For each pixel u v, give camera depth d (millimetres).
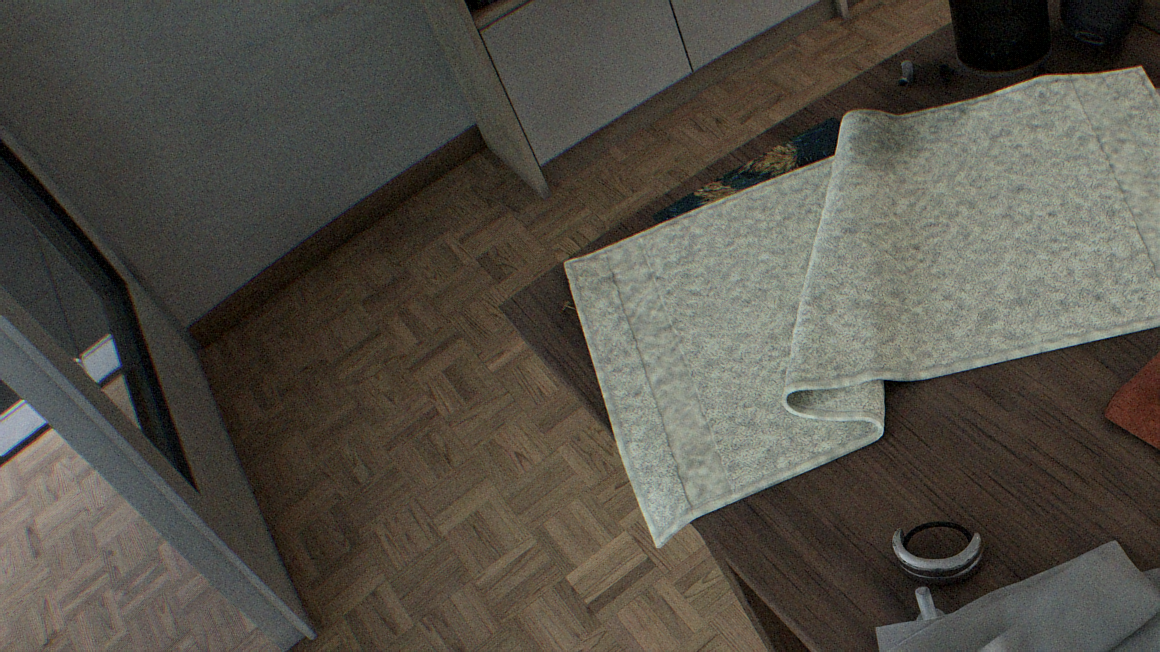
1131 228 1048
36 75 1729
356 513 1965
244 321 2294
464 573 1871
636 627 1785
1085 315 998
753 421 971
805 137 1169
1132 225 1050
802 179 1127
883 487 929
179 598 1913
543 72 2161
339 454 2045
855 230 1051
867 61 2489
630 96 2340
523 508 1928
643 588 1820
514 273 2244
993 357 982
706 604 1794
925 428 955
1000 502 911
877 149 1116
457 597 1847
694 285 1064
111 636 1886
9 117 1736
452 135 2422
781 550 907
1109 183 1082
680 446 963
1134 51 1199
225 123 2023
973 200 1087
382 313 2237
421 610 1841
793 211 1103
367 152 2296
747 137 2386
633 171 2370
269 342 2244
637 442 972
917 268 1044
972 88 1187
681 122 2443
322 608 1865
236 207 2146
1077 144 1116
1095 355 979
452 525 1926
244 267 2239
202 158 2030
